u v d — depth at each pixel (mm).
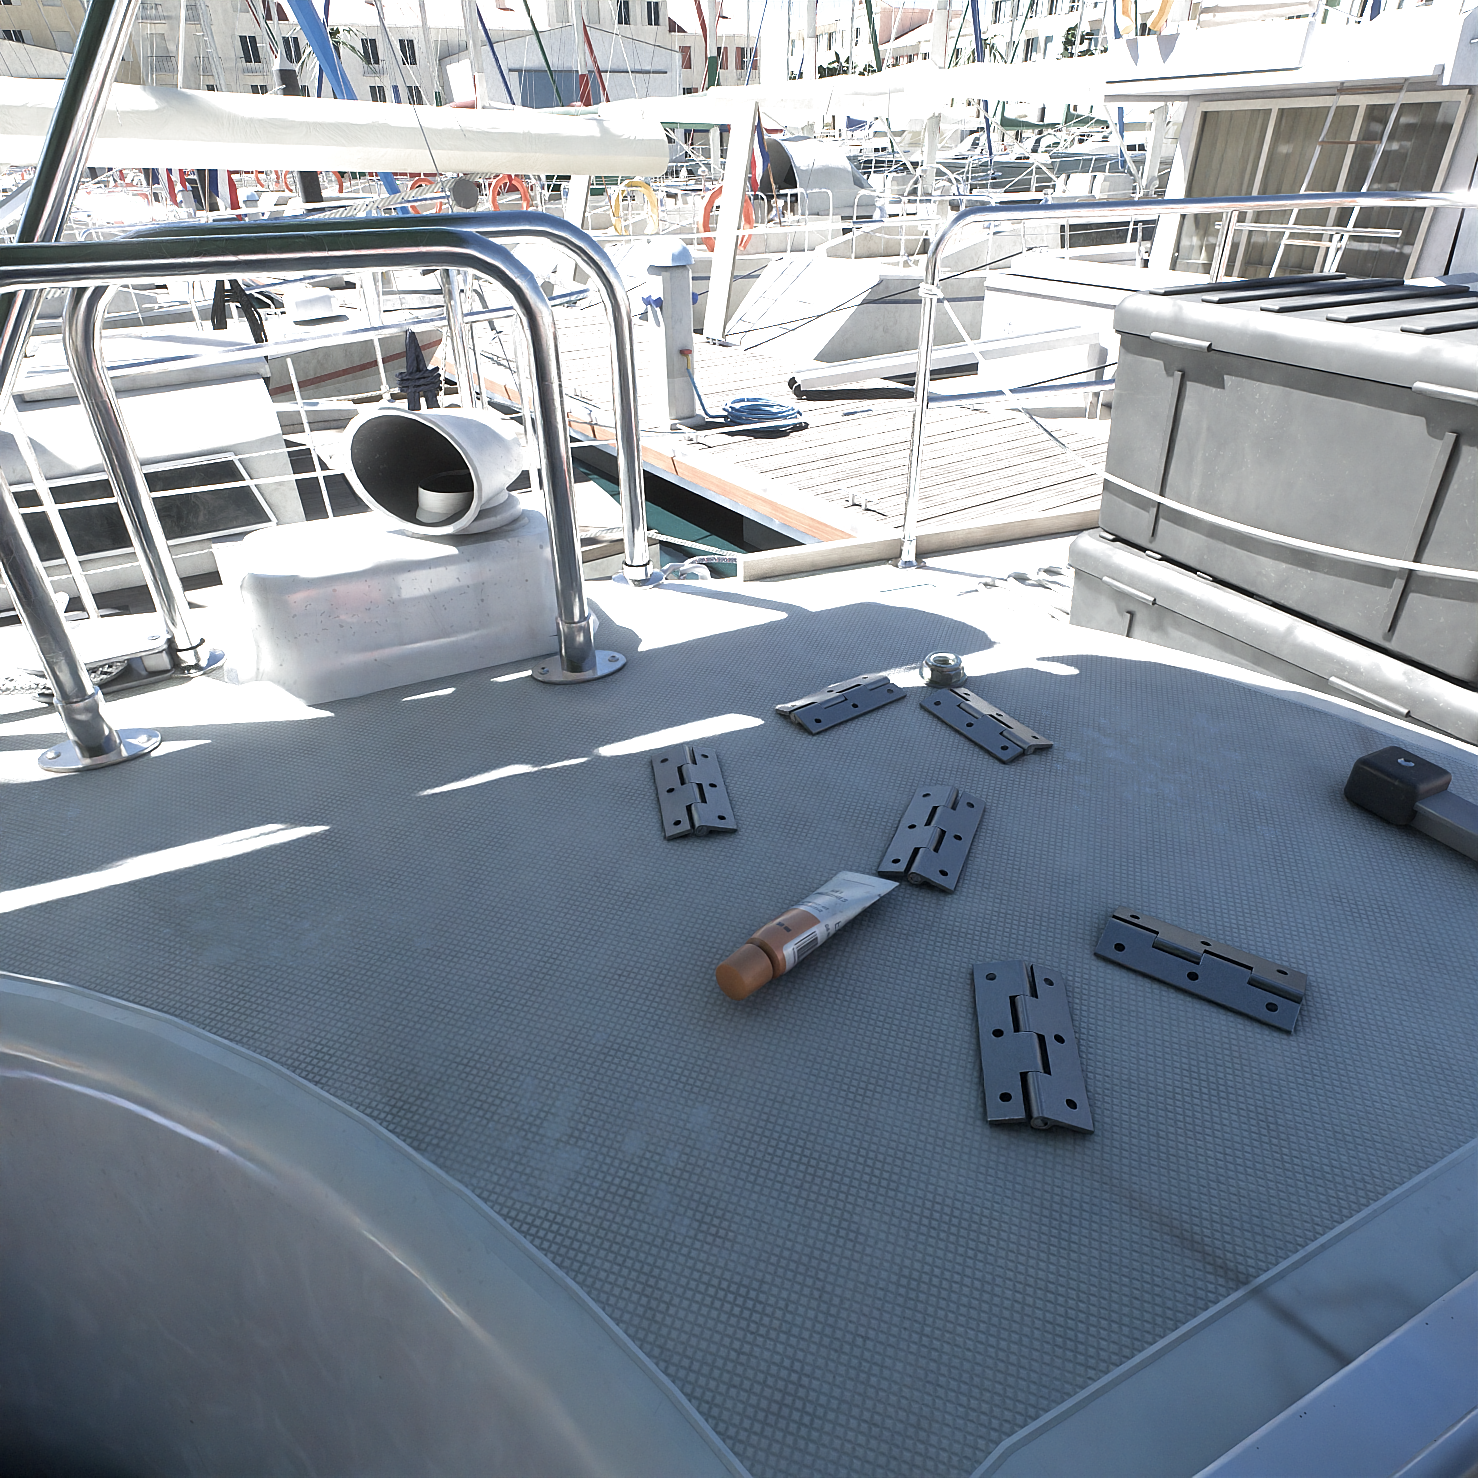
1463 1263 386
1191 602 1107
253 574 767
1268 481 1003
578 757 716
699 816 634
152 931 562
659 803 664
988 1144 435
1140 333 1086
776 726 749
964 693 779
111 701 800
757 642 876
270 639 778
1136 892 578
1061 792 668
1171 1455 331
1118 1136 437
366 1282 418
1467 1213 404
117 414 737
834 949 541
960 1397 348
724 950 542
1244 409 1005
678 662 845
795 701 775
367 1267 415
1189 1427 338
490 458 792
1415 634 910
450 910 574
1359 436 905
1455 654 882
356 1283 424
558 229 803
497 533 840
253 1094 465
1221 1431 337
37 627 664
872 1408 345
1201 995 505
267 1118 455
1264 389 978
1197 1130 439
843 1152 433
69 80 642
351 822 651
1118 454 1177
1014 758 706
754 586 987
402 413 769
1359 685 958
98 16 635
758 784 682
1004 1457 331
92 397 721
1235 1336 364
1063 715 757
